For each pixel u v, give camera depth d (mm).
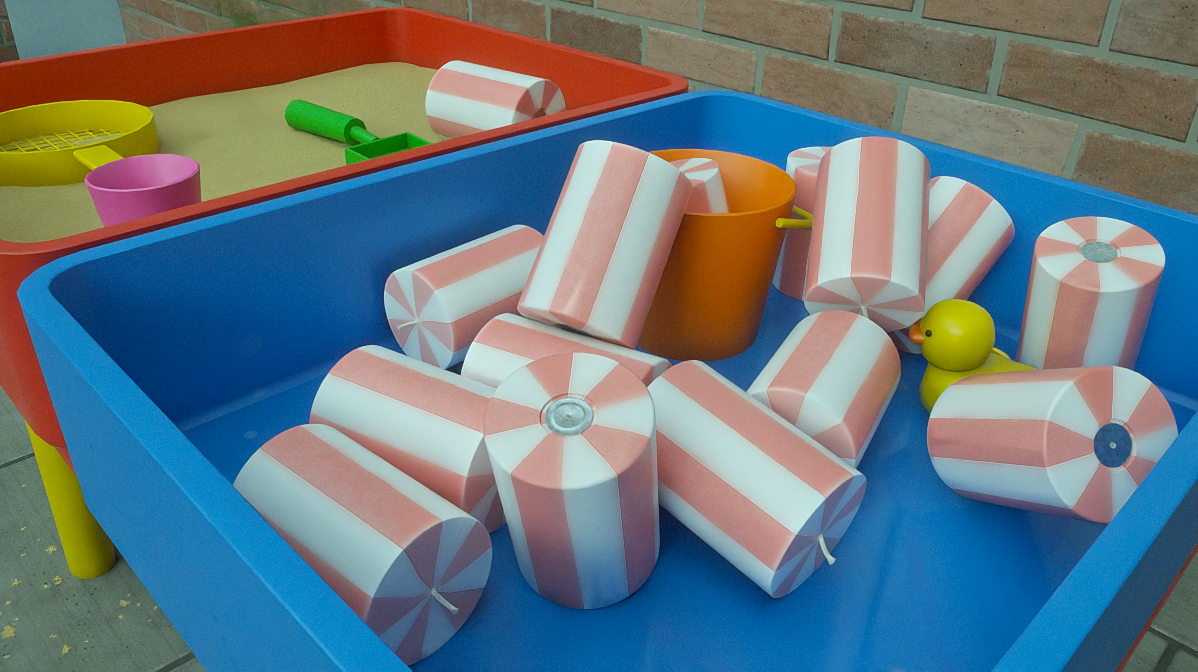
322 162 776
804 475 399
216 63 935
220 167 753
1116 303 510
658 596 429
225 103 908
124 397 355
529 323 512
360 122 792
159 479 330
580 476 351
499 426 369
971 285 597
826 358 486
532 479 351
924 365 617
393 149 788
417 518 369
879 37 1152
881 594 433
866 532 471
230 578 303
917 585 439
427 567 372
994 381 456
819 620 418
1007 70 1052
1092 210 587
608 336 490
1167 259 564
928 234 591
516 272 593
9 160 695
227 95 942
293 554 284
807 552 416
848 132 697
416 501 380
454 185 611
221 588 318
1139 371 600
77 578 988
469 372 498
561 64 899
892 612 424
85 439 416
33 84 824
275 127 859
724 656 399
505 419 372
